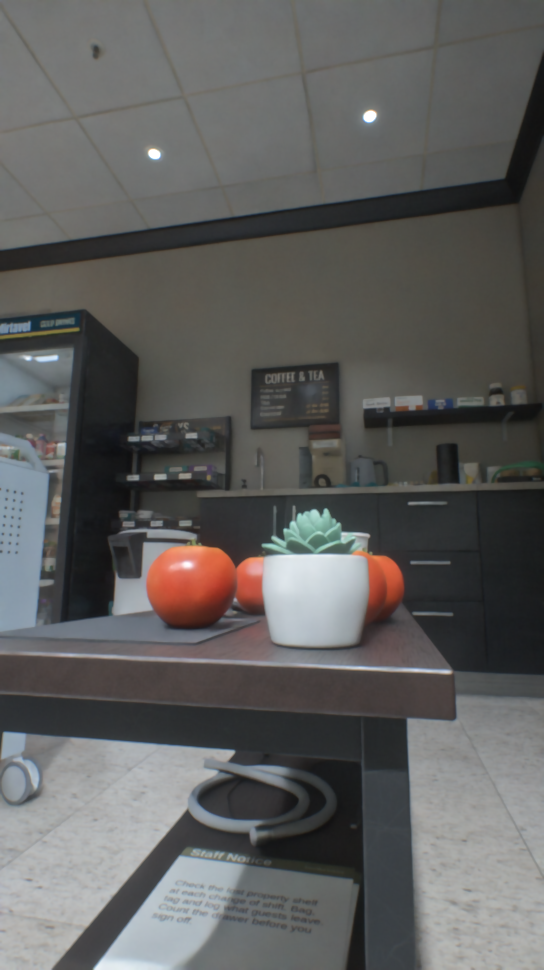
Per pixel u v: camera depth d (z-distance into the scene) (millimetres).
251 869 606
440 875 861
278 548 375
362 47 2304
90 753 1439
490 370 2961
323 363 3182
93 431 2822
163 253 3575
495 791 1202
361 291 3215
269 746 325
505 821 1055
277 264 3373
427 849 944
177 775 1285
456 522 2280
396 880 292
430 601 2247
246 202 3265
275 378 3219
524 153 2799
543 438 2771
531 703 2051
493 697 2150
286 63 2379
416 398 2863
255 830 684
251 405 3212
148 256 3597
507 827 1029
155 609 459
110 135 2775
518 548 2208
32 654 336
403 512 2335
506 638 2155
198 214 3376
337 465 2746
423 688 283
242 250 3447
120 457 3108
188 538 2214
